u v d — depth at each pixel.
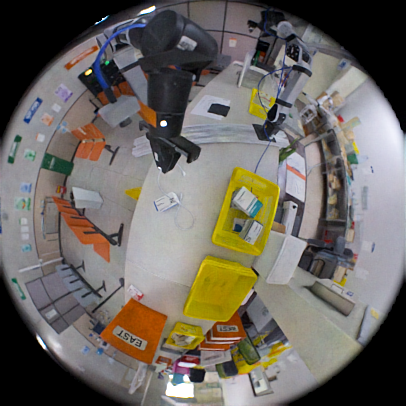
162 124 0.092
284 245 0.275
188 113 0.426
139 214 0.403
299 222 0.658
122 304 1.300
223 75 0.459
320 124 1.110
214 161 0.414
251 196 0.345
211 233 0.402
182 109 0.086
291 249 0.273
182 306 0.384
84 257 1.332
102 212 1.389
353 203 0.667
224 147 0.418
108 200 1.399
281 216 0.622
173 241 0.400
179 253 0.398
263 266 0.324
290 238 0.277
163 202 0.340
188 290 0.390
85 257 1.334
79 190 0.912
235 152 0.417
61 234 1.330
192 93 1.515
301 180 0.670
